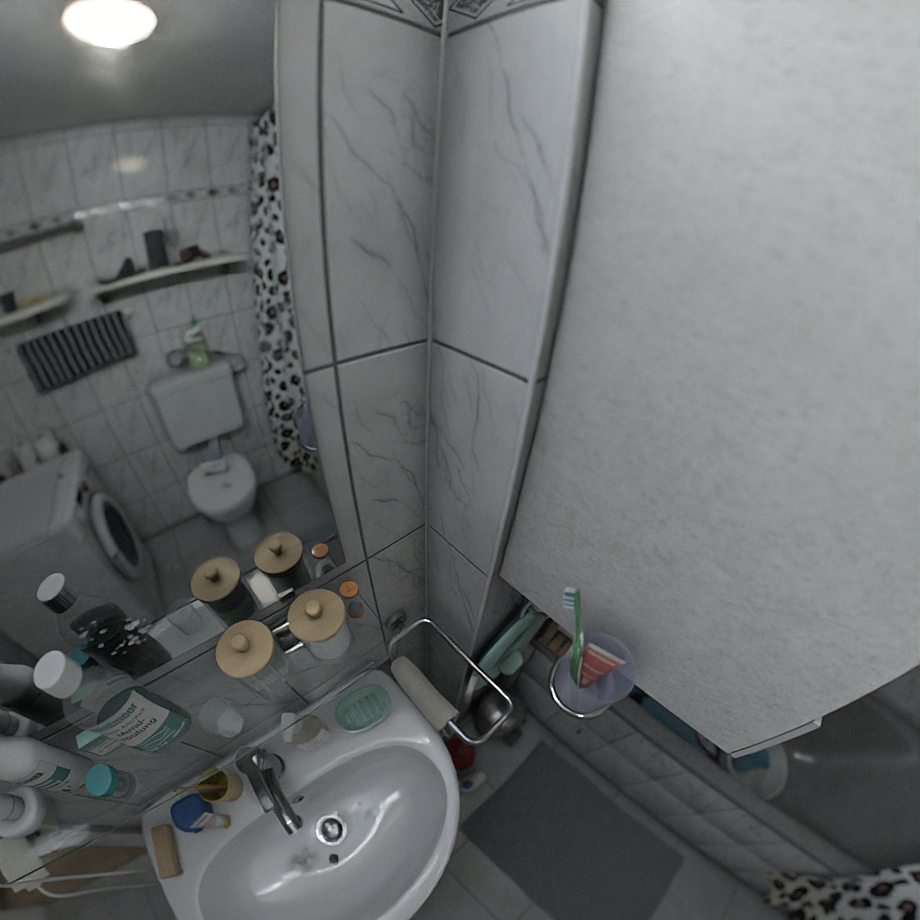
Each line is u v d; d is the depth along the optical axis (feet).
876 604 0.482
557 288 0.832
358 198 0.787
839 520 0.527
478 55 0.605
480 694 3.917
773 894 1.559
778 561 0.661
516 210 0.772
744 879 2.034
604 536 1.069
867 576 0.494
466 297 1.023
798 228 0.416
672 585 0.929
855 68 0.211
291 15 0.412
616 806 3.125
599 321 0.813
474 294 0.995
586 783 3.398
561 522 1.193
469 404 1.215
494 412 1.139
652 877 2.355
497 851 2.774
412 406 1.341
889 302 0.345
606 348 0.830
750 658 0.780
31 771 0.482
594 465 1.001
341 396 1.093
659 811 2.841
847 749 2.343
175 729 0.880
